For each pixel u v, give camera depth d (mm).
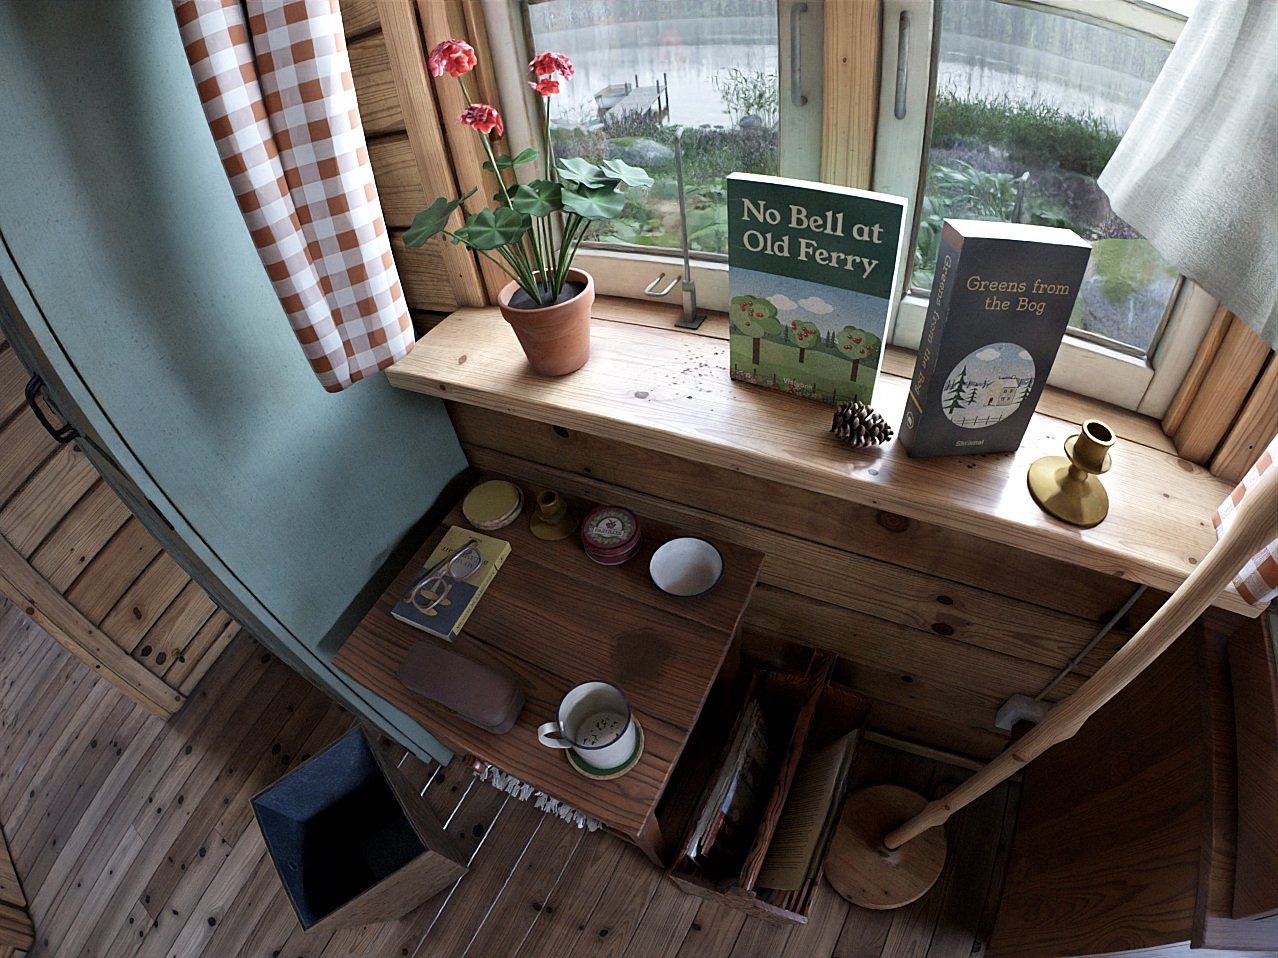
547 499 858
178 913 873
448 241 674
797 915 686
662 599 765
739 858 919
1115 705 651
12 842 880
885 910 893
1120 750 589
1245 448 380
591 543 800
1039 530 406
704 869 895
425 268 744
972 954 791
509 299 576
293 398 655
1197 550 364
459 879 1006
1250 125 97
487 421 942
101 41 268
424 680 647
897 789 1035
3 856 808
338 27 333
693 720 645
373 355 540
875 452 481
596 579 797
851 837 980
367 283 491
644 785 594
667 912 946
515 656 723
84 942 740
